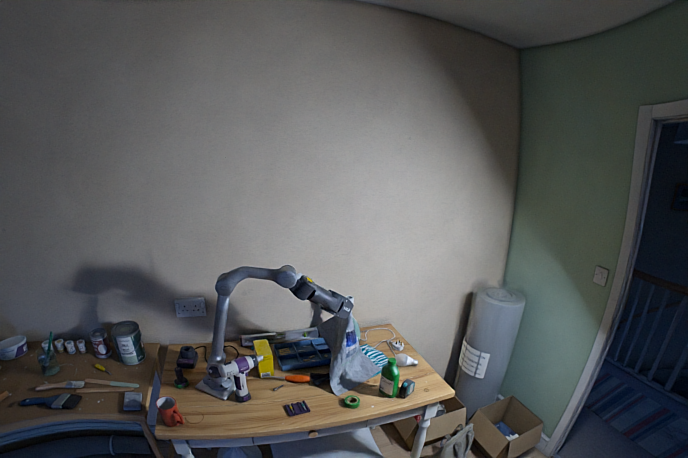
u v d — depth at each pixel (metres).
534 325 1.853
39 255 1.196
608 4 0.971
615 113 1.184
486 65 1.685
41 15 0.967
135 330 1.315
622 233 1.238
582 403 1.437
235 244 1.538
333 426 1.218
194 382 1.279
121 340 1.241
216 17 1.212
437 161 1.747
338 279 1.750
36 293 1.228
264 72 1.366
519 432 1.771
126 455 1.445
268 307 1.671
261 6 1.259
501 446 1.524
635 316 2.838
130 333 1.275
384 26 1.460
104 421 1.518
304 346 1.621
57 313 1.292
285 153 1.499
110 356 1.302
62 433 1.427
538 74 1.626
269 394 1.268
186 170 1.379
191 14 1.166
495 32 1.539
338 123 1.535
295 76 1.414
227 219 1.496
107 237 1.322
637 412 1.792
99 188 1.252
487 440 1.631
